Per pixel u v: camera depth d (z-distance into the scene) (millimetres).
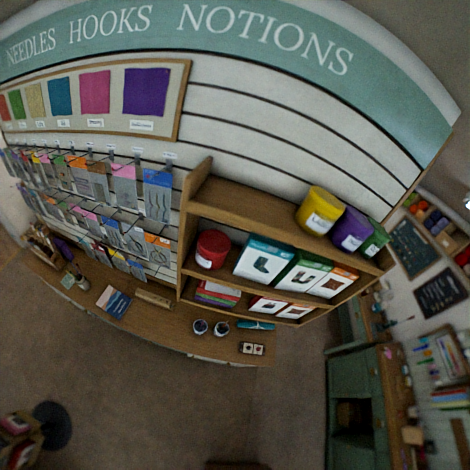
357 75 188
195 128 378
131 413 824
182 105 326
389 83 168
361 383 948
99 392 845
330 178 406
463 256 585
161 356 1332
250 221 344
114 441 577
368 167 344
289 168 418
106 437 576
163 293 1020
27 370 614
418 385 616
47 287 1267
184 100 321
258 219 372
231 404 1132
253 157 417
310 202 367
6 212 995
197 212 350
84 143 415
